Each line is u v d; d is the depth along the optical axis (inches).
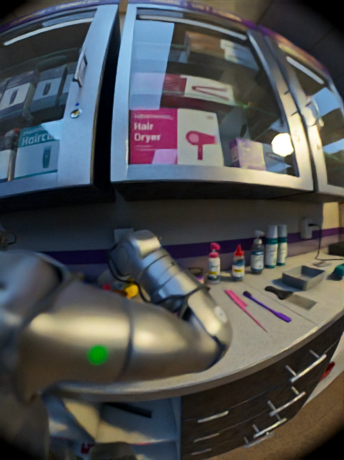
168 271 7.05
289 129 13.92
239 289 17.68
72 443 10.18
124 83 10.76
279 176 13.52
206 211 24.38
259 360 6.96
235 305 14.20
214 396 7.60
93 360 2.24
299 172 14.06
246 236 25.75
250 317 11.72
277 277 19.20
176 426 10.16
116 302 3.55
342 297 9.94
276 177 13.45
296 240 28.03
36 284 2.60
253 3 13.07
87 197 16.19
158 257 7.44
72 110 10.20
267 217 26.34
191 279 7.04
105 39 9.86
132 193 16.42
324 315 8.75
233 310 13.36
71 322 2.29
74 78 8.49
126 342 2.78
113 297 3.72
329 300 10.41
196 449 8.43
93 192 13.99
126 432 9.17
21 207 16.34
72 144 10.53
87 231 21.84
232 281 20.46
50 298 2.31
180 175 11.97
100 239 22.19
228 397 7.85
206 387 6.40
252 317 11.53
